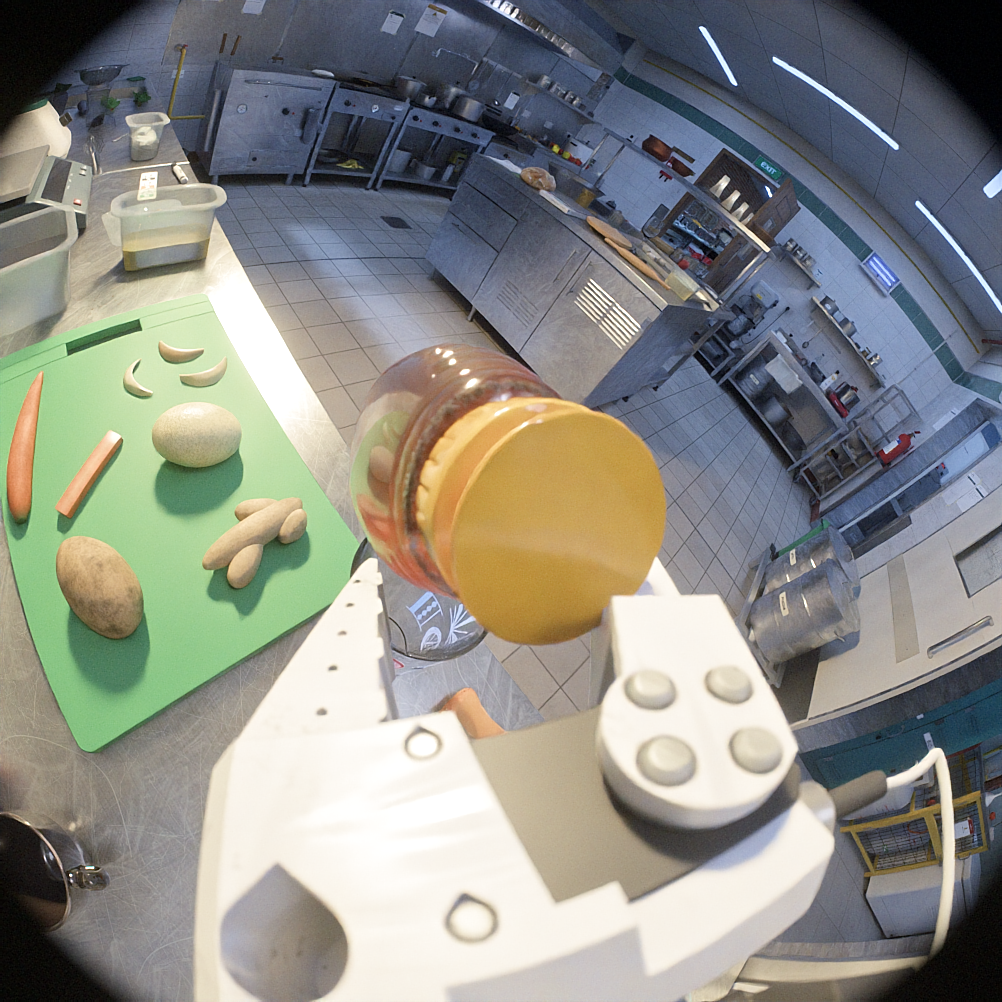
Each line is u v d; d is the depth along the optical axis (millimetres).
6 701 151
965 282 1917
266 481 358
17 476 203
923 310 2616
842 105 1424
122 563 227
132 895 137
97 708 193
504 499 61
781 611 1704
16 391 240
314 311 1766
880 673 1244
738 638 50
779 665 1825
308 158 2460
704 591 2044
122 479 282
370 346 1813
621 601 60
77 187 347
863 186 2456
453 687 358
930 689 999
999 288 1395
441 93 2641
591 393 1931
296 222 2127
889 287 2801
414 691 340
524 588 67
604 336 1758
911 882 1127
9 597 187
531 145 3410
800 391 3980
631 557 73
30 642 186
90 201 410
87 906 108
